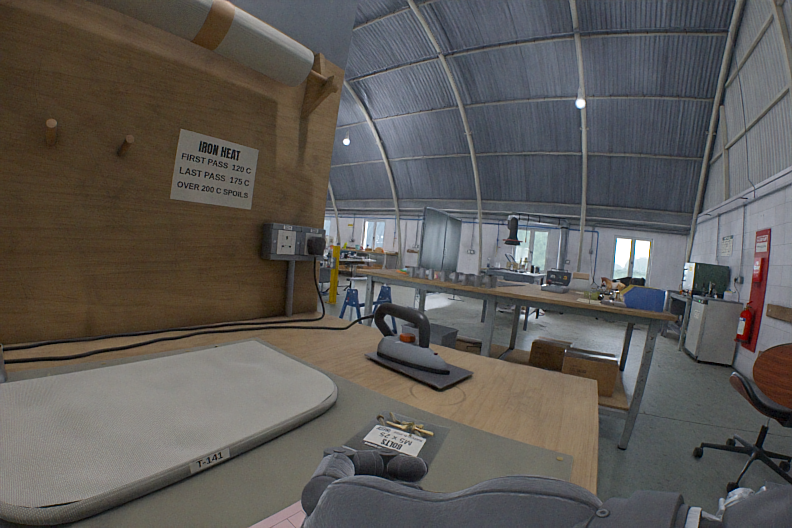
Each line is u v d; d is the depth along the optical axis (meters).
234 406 0.309
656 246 5.793
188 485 0.193
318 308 4.821
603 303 1.640
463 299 7.375
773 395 0.898
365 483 0.095
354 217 10.329
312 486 0.100
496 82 5.396
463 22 4.450
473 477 0.260
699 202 4.662
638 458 1.375
